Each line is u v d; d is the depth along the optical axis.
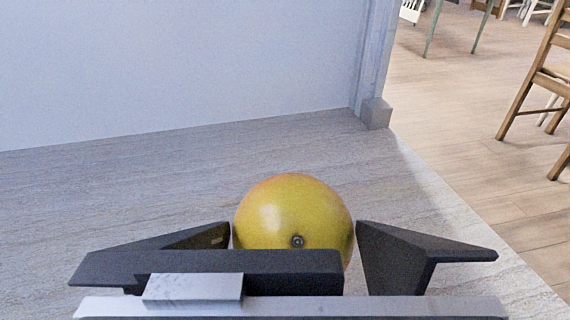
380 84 0.490
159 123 0.474
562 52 3.059
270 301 0.072
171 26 0.398
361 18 0.455
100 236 0.321
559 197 1.434
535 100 2.223
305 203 0.161
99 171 0.404
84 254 0.303
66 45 0.380
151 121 0.469
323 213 0.161
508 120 1.719
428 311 0.069
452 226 0.333
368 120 0.486
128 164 0.416
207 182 0.388
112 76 0.415
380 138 0.469
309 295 0.078
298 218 0.156
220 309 0.070
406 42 3.295
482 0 5.124
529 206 1.387
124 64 0.410
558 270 1.131
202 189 0.378
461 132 1.877
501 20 4.065
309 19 0.438
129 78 0.423
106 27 0.379
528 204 1.397
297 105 0.520
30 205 0.355
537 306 0.264
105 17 0.373
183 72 0.437
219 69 0.448
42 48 0.375
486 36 3.484
